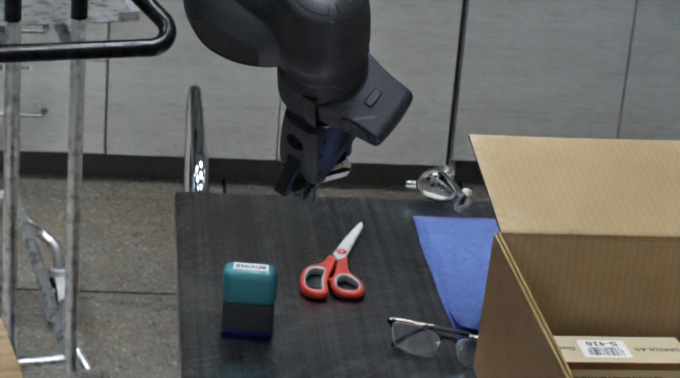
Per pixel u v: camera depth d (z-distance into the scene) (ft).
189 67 13.441
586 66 13.648
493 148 5.519
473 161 14.158
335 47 4.603
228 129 13.626
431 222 6.563
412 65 13.474
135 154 13.682
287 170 5.220
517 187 5.317
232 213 6.585
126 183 13.856
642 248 5.132
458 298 5.929
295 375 5.379
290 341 5.597
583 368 4.985
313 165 5.153
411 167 14.021
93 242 12.730
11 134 8.757
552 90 13.711
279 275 6.073
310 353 5.524
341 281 6.037
